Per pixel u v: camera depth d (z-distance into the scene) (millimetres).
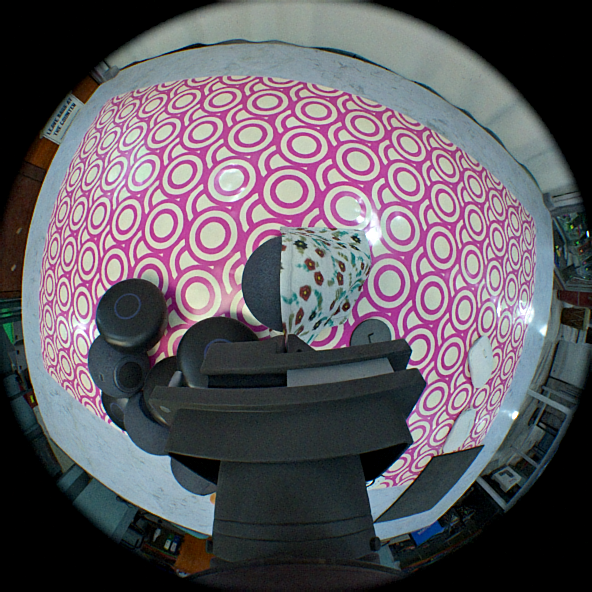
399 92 246
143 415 181
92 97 197
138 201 243
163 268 253
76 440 265
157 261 252
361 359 76
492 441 320
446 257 270
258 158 249
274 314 178
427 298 273
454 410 293
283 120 245
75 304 246
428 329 276
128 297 201
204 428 56
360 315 269
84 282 245
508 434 1279
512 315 288
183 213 249
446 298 275
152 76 214
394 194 260
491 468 1332
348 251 217
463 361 285
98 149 225
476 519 741
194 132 239
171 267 254
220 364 78
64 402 257
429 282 271
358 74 240
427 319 275
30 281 231
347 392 63
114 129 224
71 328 248
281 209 256
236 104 238
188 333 206
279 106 242
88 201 234
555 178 188
